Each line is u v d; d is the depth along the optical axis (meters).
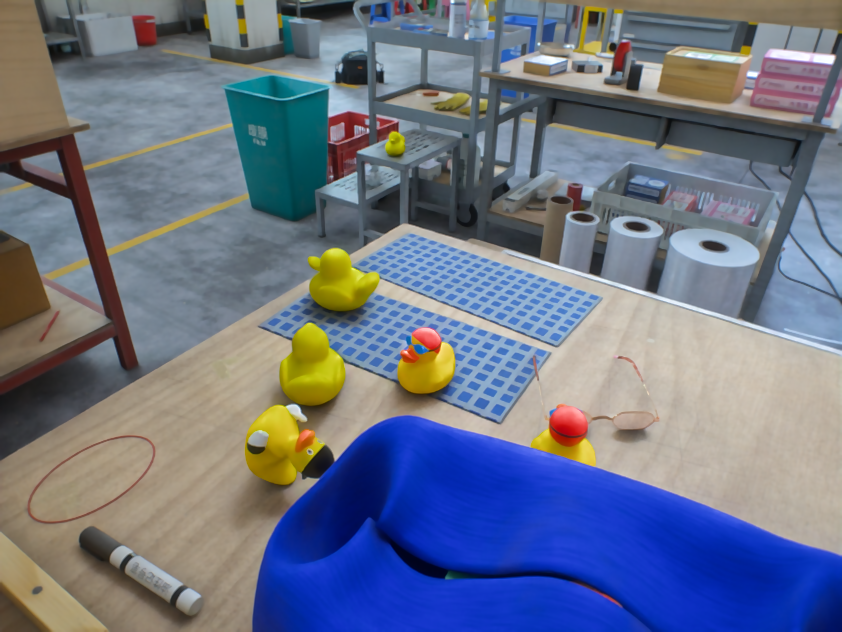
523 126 4.384
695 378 0.816
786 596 0.436
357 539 0.469
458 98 2.965
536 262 1.165
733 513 0.632
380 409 0.752
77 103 4.632
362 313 0.925
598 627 0.401
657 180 2.606
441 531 0.518
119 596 0.542
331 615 0.410
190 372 0.804
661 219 2.328
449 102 2.949
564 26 8.347
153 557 0.575
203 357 0.831
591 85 2.209
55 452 0.682
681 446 0.711
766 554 0.462
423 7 7.775
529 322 0.915
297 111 2.702
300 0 7.868
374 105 2.881
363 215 2.633
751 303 2.211
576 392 0.787
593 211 2.465
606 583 0.435
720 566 0.472
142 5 6.757
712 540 0.478
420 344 0.740
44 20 5.973
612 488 0.507
